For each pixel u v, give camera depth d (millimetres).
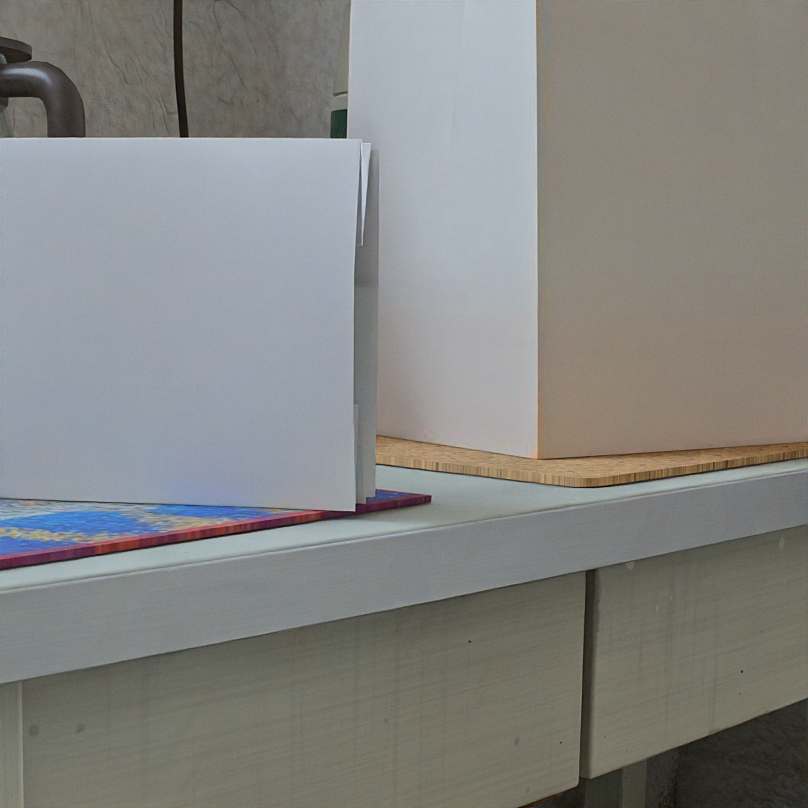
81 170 556
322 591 510
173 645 467
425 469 704
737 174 768
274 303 548
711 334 766
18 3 1095
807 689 821
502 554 574
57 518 524
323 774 569
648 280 742
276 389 551
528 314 712
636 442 742
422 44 783
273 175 547
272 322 549
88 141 556
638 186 736
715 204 762
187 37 1205
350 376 546
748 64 768
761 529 705
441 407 764
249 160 549
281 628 498
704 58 752
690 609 734
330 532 528
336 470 551
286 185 546
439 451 738
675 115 744
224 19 1230
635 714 706
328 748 570
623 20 726
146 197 553
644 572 704
